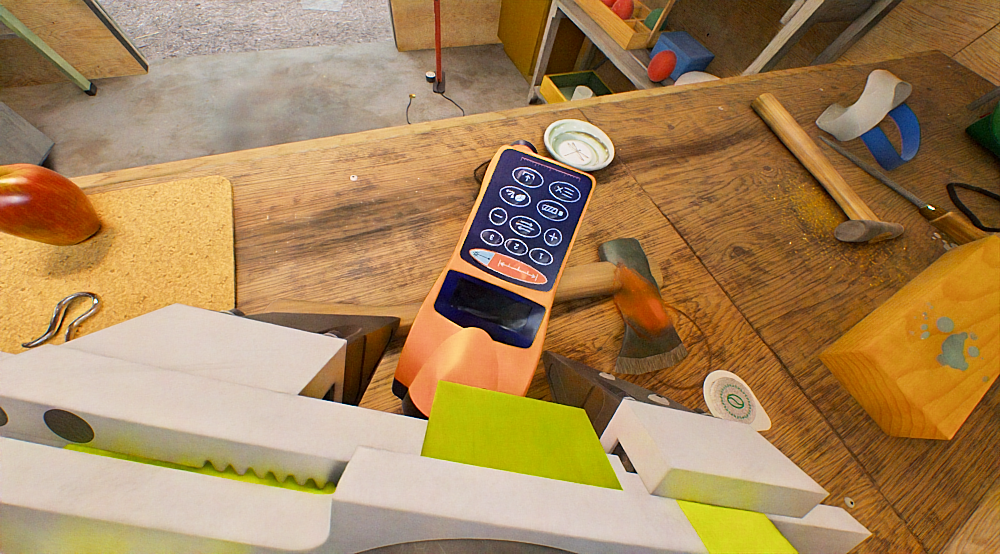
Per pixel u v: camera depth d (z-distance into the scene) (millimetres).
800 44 977
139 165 1322
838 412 255
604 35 1287
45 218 202
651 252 311
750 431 74
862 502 223
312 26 2002
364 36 2024
